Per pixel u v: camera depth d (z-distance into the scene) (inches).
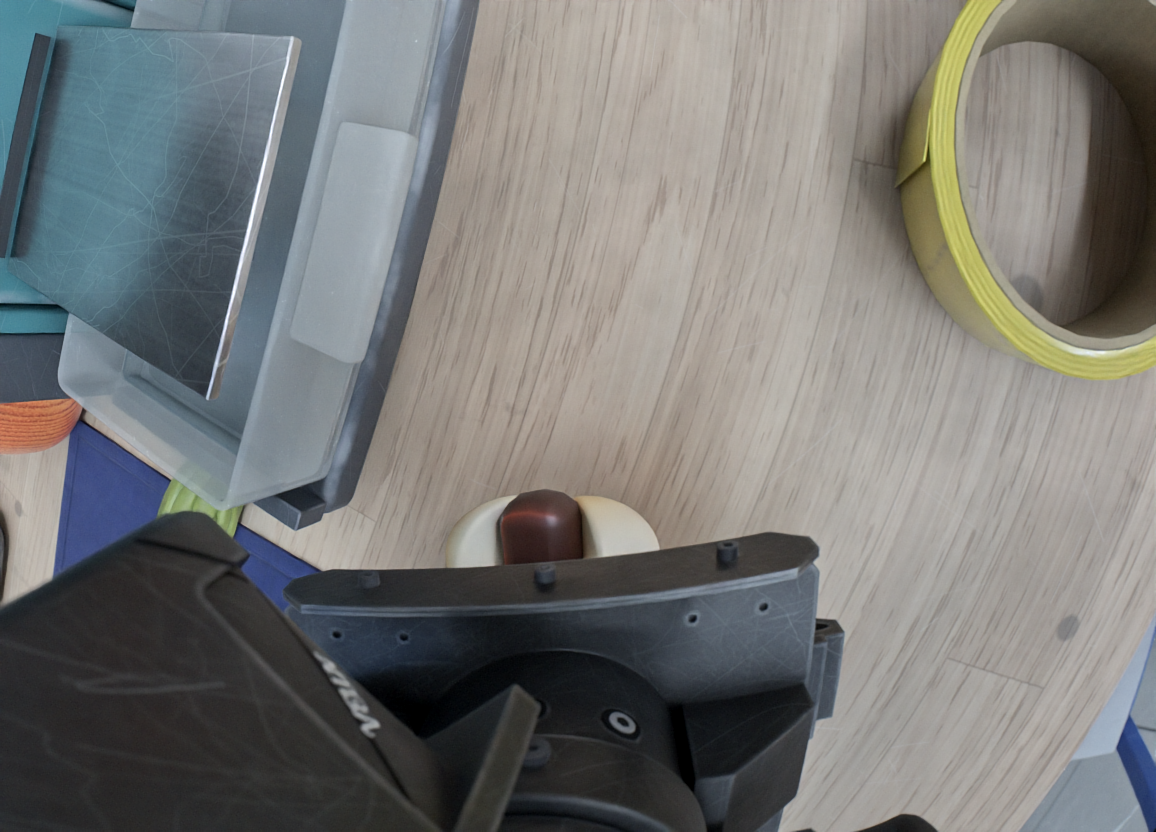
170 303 6.99
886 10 5.07
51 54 9.34
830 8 5.58
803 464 5.34
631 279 7.19
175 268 6.99
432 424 8.87
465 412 8.54
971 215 3.33
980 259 3.25
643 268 7.10
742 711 3.25
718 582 3.52
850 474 4.91
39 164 9.18
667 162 7.00
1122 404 2.52
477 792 2.06
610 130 7.57
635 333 7.06
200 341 6.62
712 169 6.59
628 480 6.81
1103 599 2.06
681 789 2.53
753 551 3.74
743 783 2.65
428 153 8.32
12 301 9.82
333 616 5.15
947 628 3.54
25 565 16.15
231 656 2.27
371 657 4.94
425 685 4.69
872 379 4.93
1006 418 3.65
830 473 5.08
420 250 8.65
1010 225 3.90
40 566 15.61
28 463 16.38
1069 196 3.35
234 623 2.54
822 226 5.58
